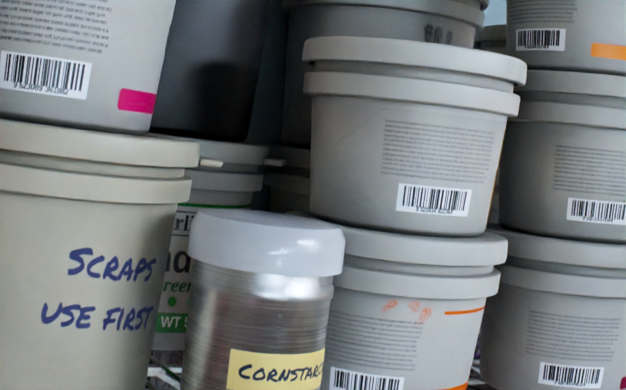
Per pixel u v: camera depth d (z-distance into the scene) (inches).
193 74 25.11
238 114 26.31
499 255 21.21
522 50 25.06
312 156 22.68
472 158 21.24
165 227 19.64
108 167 18.01
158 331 24.12
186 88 25.02
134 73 19.52
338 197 21.42
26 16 18.37
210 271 17.98
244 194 26.21
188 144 19.61
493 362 23.94
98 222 17.92
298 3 29.87
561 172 23.60
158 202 18.77
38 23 18.38
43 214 17.42
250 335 17.42
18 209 17.32
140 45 19.60
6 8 18.42
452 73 20.98
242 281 17.60
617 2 23.83
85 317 17.74
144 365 19.45
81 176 17.51
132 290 18.62
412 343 20.19
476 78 21.20
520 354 23.21
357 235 20.26
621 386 22.91
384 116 21.00
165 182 18.93
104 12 18.87
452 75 20.97
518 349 23.27
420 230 20.77
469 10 29.33
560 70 24.20
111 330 18.18
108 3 18.92
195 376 17.75
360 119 21.25
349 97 21.48
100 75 18.86
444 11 28.63
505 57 21.40
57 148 17.26
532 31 24.76
